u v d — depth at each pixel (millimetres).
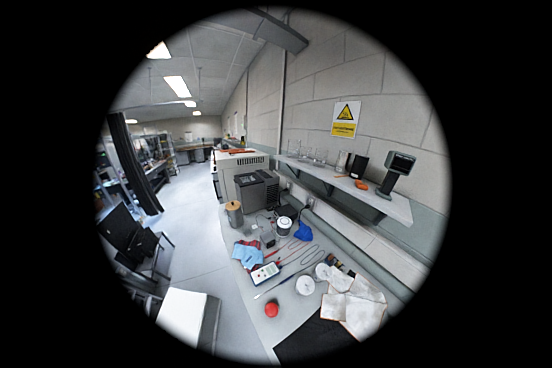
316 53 404
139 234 718
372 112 319
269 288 404
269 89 922
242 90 1613
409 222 163
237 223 724
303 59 491
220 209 920
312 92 545
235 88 1995
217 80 1541
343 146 493
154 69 728
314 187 745
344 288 371
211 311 564
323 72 430
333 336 199
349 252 544
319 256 563
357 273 429
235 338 478
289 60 586
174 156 3703
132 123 2762
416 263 206
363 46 216
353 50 256
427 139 176
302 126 708
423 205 215
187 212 1938
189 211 1975
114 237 428
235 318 637
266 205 963
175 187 2826
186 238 1396
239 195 829
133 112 1798
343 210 560
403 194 282
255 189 817
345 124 445
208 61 942
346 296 332
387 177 251
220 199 2059
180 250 1188
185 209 2011
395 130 265
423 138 187
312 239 673
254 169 1083
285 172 1027
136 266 557
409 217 174
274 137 1060
